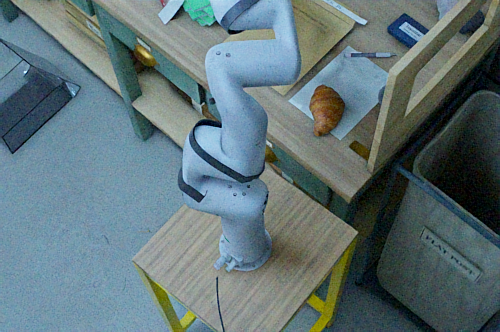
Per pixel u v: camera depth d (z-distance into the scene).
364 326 2.340
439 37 1.333
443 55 1.767
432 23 1.820
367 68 1.752
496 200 2.093
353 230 1.657
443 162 2.044
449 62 1.584
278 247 1.642
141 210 2.576
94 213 2.575
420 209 1.762
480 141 1.953
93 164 2.676
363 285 2.411
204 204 1.384
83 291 2.428
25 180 2.651
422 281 2.059
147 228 2.538
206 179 1.380
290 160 1.728
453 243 1.755
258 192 1.370
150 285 1.741
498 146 1.905
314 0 1.853
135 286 2.433
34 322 2.375
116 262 2.479
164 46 1.805
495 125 1.852
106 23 2.032
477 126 1.906
